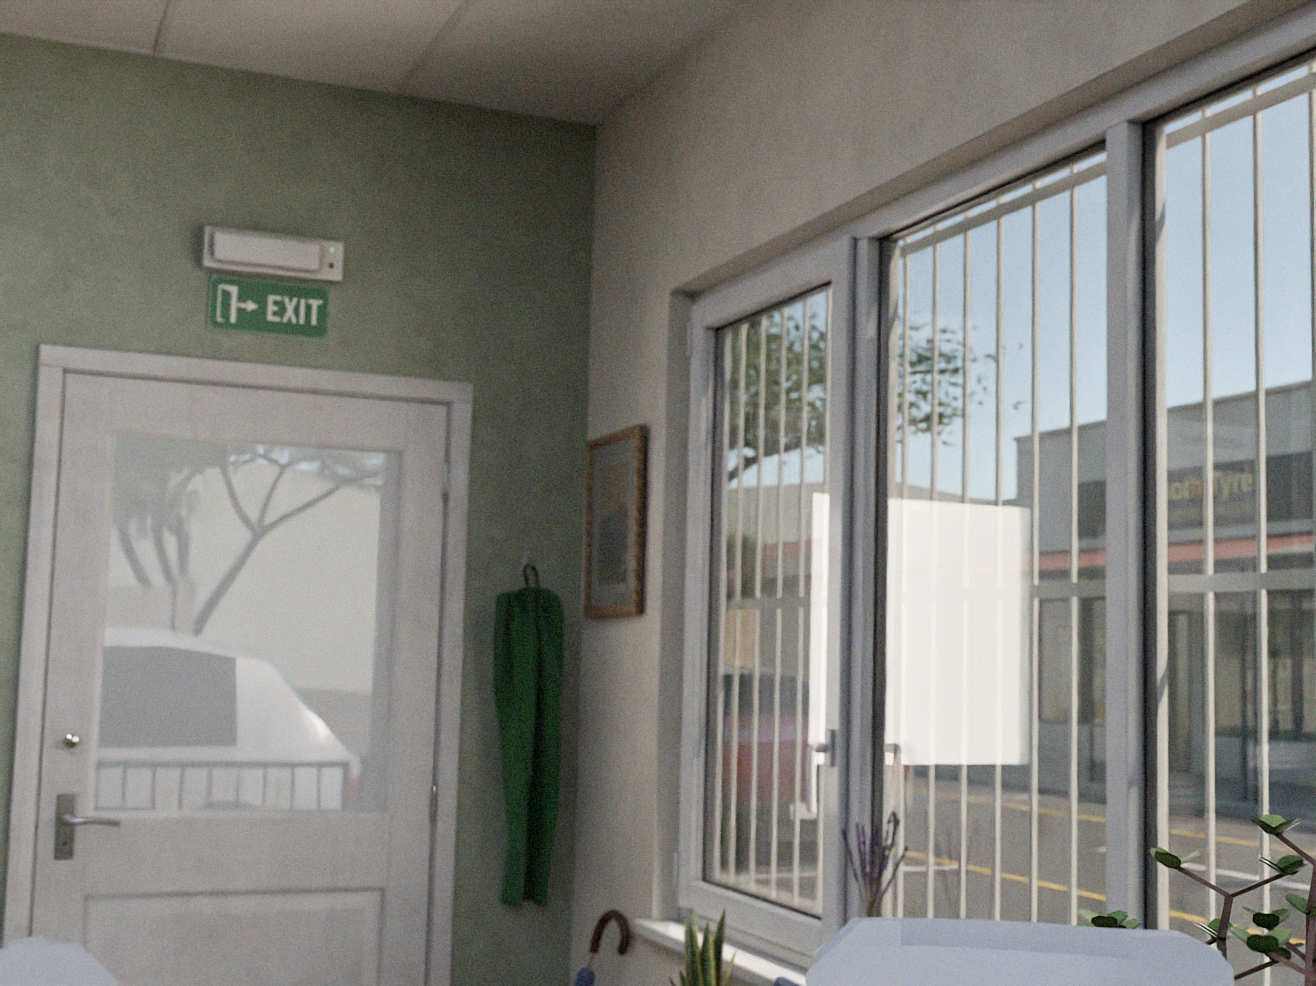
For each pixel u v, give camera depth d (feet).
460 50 13.092
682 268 12.734
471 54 13.174
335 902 13.394
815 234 11.117
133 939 12.772
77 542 12.837
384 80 13.823
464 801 13.838
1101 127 8.322
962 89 9.158
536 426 14.349
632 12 12.228
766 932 11.035
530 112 14.504
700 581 12.498
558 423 14.429
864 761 10.197
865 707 10.230
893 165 9.815
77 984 1.754
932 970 2.017
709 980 10.446
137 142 13.250
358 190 13.912
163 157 13.319
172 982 12.856
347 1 12.158
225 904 13.068
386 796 13.625
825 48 10.729
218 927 13.020
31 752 12.545
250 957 13.094
